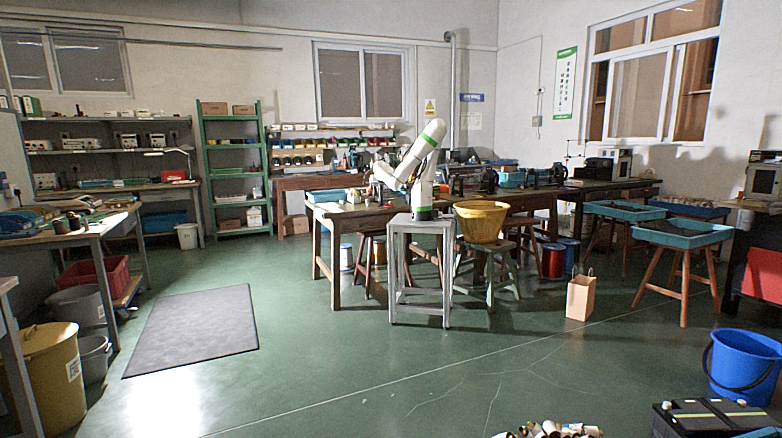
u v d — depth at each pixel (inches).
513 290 114.93
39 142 154.98
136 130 178.36
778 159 95.05
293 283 131.75
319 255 132.65
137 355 89.02
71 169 170.51
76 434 65.47
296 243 182.21
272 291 125.23
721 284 122.46
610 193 146.23
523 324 99.71
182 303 117.09
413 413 68.59
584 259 144.68
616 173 149.76
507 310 107.84
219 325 102.58
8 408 62.40
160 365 84.82
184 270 147.65
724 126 139.61
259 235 199.12
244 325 102.26
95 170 175.19
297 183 188.14
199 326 102.28
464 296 117.88
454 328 98.47
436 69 233.81
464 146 252.51
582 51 190.30
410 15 220.78
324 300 117.33
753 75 130.49
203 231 183.71
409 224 93.57
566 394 72.64
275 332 98.55
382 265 148.12
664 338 91.42
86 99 170.17
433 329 98.21
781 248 91.33
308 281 133.28
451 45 227.35
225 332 98.76
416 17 222.42
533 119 221.64
